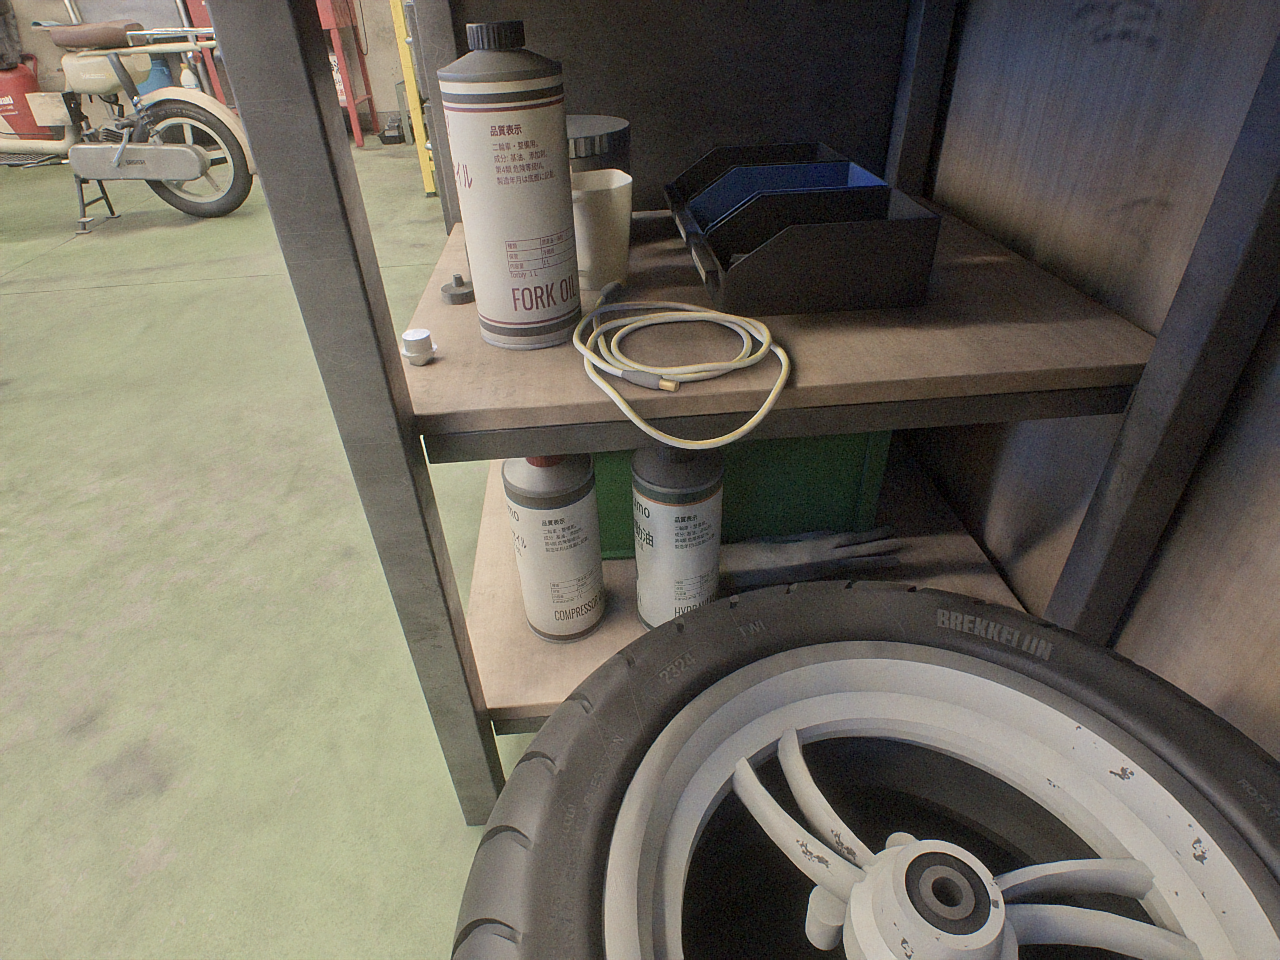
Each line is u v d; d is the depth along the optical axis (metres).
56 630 0.961
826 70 0.853
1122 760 0.336
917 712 0.389
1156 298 0.562
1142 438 0.517
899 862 0.293
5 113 3.830
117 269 2.286
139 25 2.451
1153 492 0.528
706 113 0.871
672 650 0.388
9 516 1.183
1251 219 0.416
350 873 0.680
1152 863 0.317
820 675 0.390
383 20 4.068
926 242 0.577
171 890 0.671
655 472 0.634
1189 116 0.516
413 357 0.540
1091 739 0.347
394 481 0.470
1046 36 0.666
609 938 0.277
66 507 1.199
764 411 0.485
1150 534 0.553
